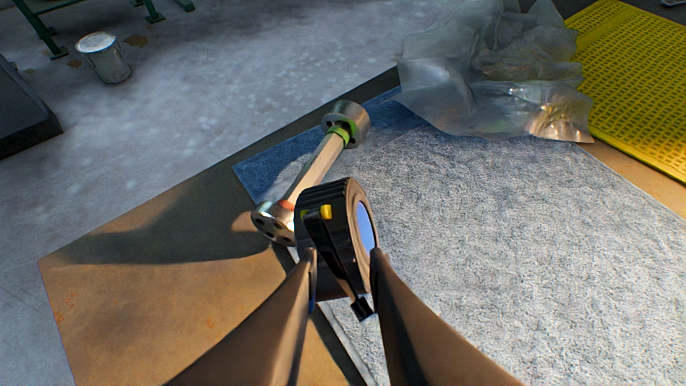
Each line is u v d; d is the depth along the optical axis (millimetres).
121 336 286
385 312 98
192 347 279
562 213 338
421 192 357
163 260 324
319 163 338
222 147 1576
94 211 1390
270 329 81
